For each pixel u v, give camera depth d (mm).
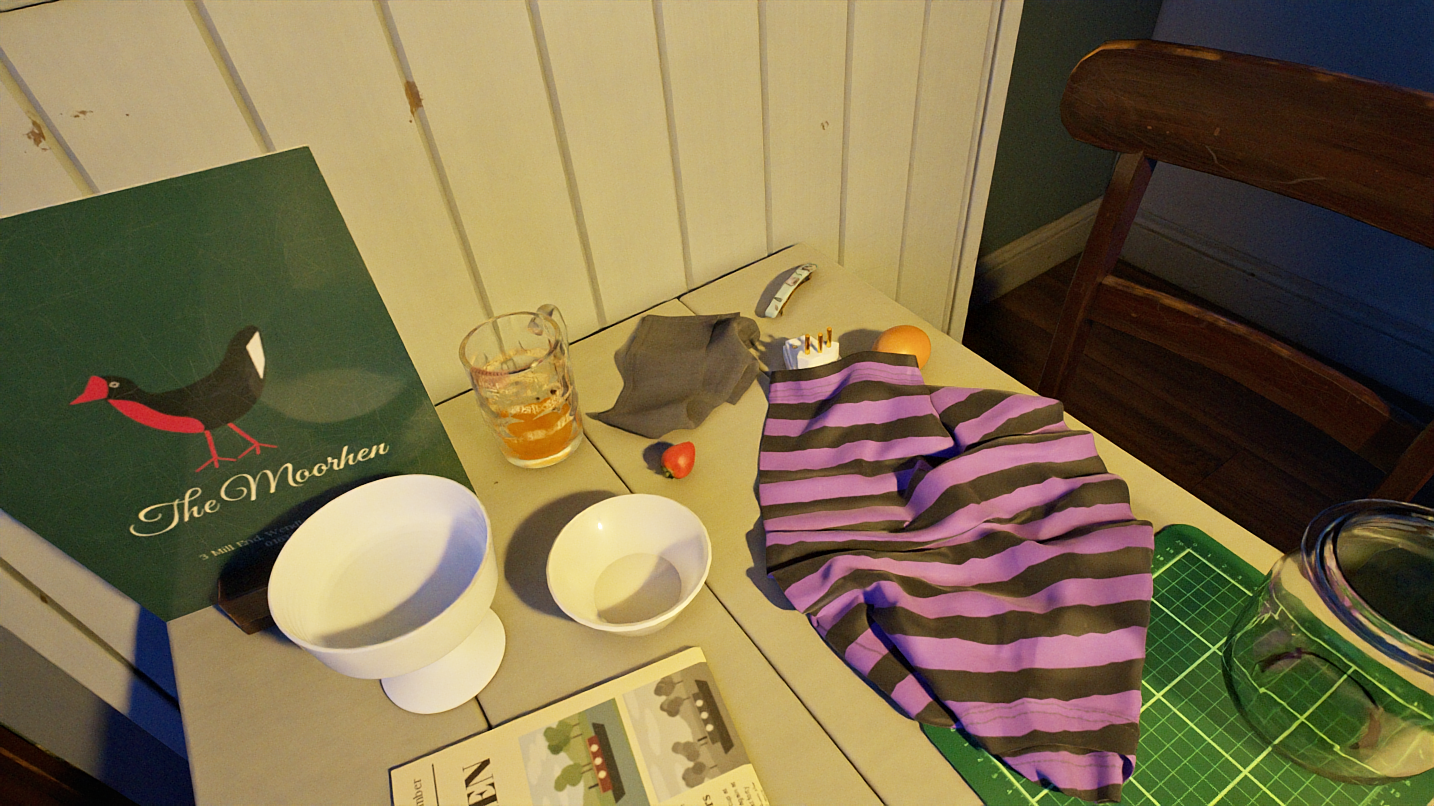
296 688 477
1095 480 527
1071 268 2000
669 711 443
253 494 455
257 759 446
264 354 390
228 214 332
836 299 723
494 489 584
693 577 482
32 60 410
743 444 598
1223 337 820
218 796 432
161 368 371
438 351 649
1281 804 388
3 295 317
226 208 330
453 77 535
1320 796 389
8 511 393
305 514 486
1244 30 1566
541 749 433
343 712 463
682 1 599
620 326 718
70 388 359
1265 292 1743
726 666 467
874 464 569
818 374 610
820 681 456
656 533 518
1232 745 410
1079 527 508
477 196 593
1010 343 1805
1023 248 1879
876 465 569
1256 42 1558
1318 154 694
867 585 469
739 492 564
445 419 644
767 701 449
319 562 440
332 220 354
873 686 451
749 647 475
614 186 657
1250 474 1479
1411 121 636
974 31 798
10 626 568
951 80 819
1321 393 759
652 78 621
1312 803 387
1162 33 1700
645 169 665
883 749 424
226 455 426
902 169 852
